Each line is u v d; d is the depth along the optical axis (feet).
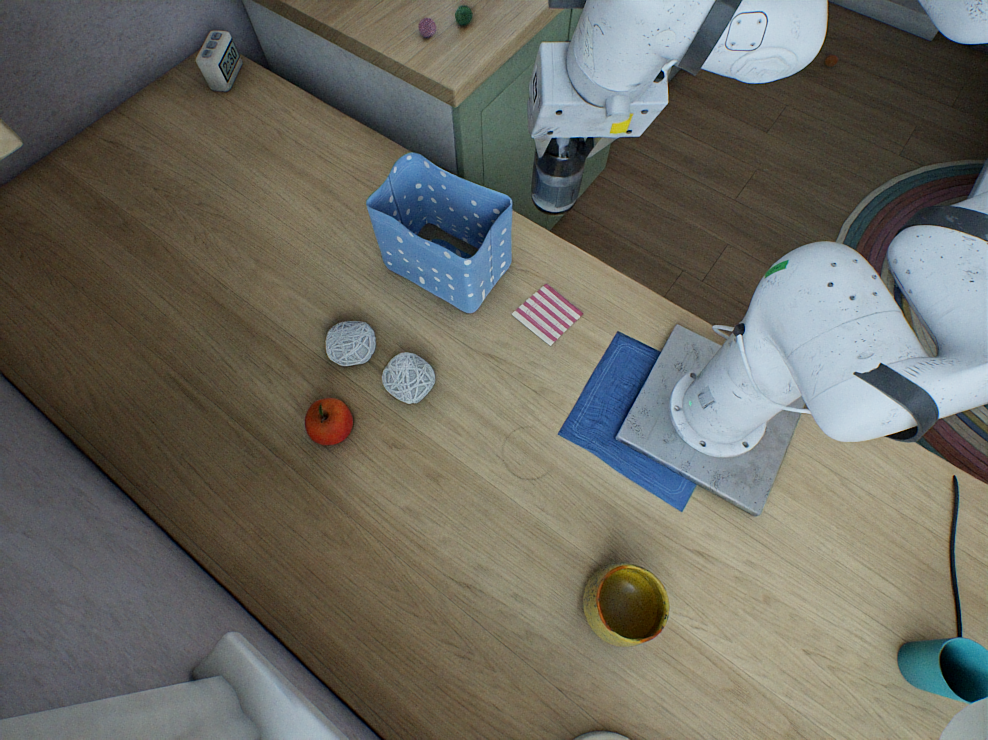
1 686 0.887
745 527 2.231
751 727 1.940
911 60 7.059
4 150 0.675
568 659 2.036
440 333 2.620
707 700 1.977
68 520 1.662
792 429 2.349
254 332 2.630
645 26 1.133
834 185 6.179
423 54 2.926
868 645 2.046
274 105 3.285
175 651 1.424
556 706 1.973
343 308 2.683
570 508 2.269
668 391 2.428
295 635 2.076
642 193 6.147
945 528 2.223
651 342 2.592
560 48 1.537
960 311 1.361
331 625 2.090
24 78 2.862
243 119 3.237
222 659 1.370
